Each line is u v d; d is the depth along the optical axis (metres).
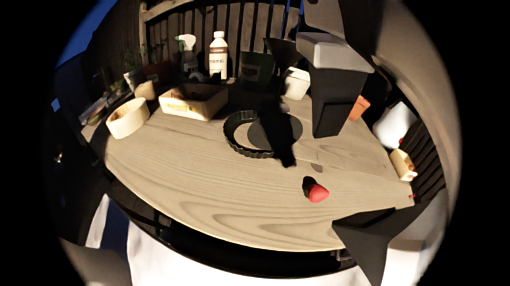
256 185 0.149
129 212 0.273
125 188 0.763
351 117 0.336
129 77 0.322
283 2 0.227
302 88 0.327
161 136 0.191
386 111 0.238
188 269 0.143
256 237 0.105
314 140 0.226
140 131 0.196
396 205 0.114
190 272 0.139
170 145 0.179
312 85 0.055
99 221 0.117
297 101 0.361
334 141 0.234
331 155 0.201
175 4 0.199
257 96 0.345
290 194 0.143
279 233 0.109
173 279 0.115
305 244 0.099
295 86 0.327
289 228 0.113
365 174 0.176
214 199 0.130
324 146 0.217
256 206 0.130
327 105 0.051
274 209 0.129
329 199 0.139
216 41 0.291
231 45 0.413
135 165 0.140
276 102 0.294
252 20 0.316
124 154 0.149
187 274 0.134
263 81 0.339
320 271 0.348
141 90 0.232
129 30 0.259
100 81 0.538
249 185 0.148
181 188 0.132
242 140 0.203
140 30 0.256
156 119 0.228
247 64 0.300
